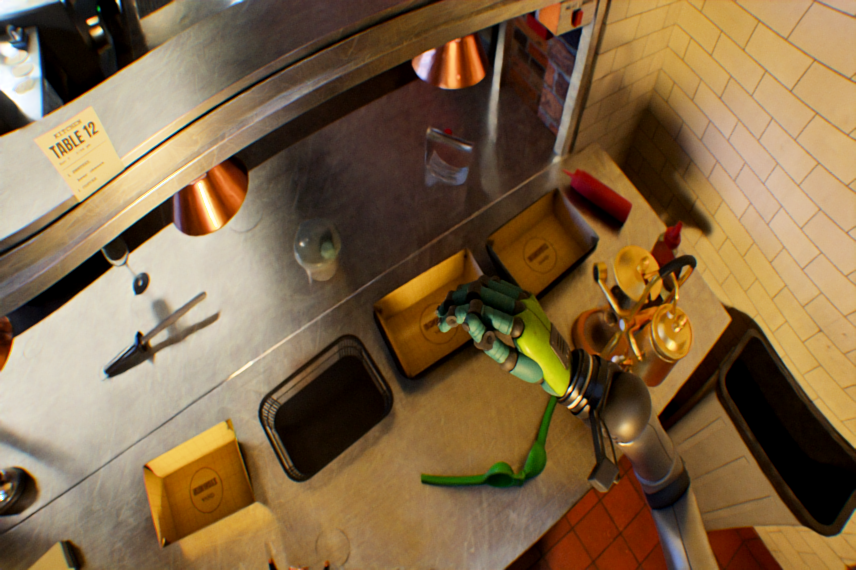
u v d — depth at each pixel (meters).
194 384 0.941
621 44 1.007
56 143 0.428
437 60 0.885
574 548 1.640
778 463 1.252
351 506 0.845
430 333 1.000
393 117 1.285
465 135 1.257
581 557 1.622
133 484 0.831
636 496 1.719
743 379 1.310
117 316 1.006
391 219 1.132
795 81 0.855
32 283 0.484
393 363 0.974
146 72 0.655
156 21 3.271
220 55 0.659
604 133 1.290
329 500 0.848
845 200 0.857
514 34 2.245
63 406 0.895
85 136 0.447
